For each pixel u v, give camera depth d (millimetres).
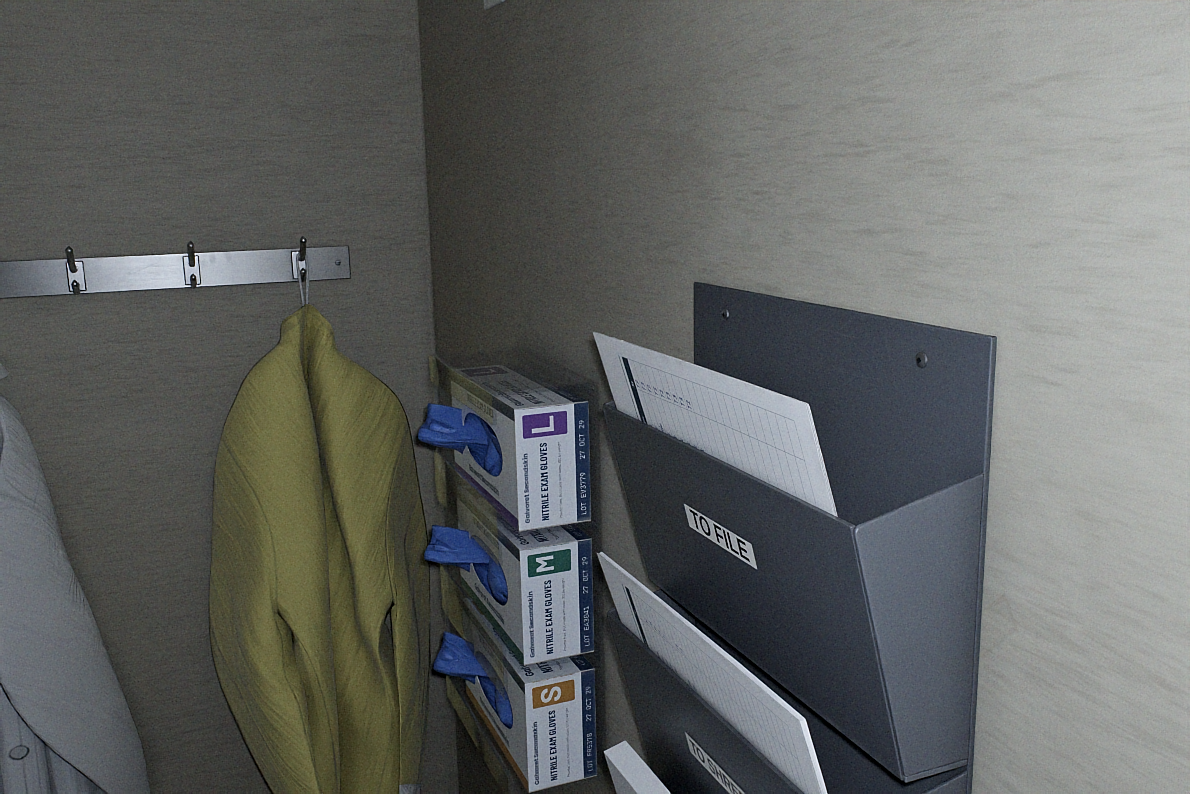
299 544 1446
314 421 1528
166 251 1493
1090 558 494
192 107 1473
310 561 1449
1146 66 442
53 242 1437
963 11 536
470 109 1361
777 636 655
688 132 820
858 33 615
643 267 920
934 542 542
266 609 1425
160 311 1504
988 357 536
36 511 1399
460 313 1505
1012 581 543
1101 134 466
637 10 882
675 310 871
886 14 591
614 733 1096
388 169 1592
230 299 1538
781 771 620
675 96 834
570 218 1071
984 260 539
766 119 715
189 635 1601
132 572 1553
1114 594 483
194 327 1526
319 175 1555
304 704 1431
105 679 1491
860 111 621
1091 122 470
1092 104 468
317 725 1470
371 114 1568
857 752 679
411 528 1657
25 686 1375
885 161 604
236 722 1653
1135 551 470
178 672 1605
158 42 1443
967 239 549
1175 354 442
